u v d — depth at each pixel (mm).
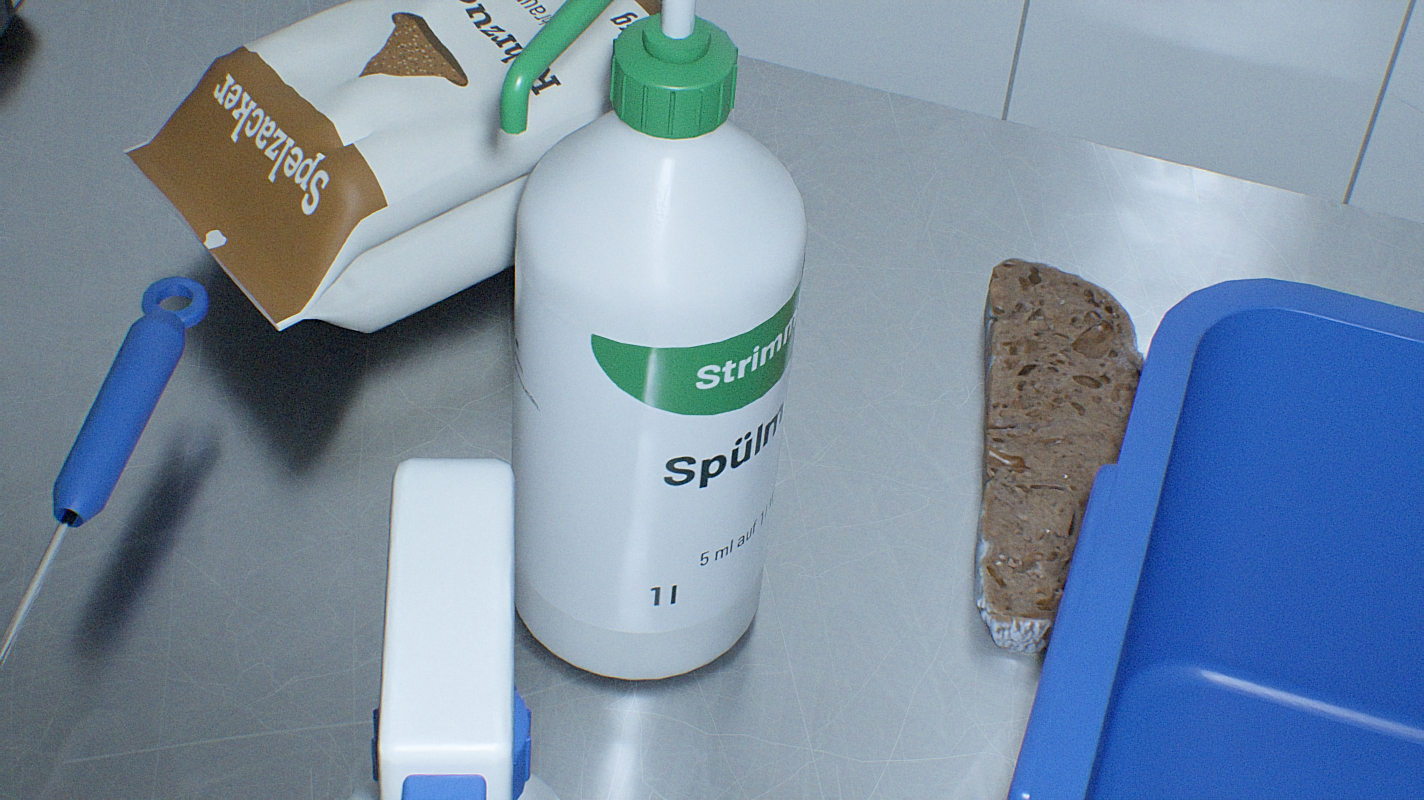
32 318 931
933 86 1103
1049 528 876
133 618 837
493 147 900
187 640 832
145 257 957
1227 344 745
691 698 830
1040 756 620
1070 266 990
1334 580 804
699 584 799
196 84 1031
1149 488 685
